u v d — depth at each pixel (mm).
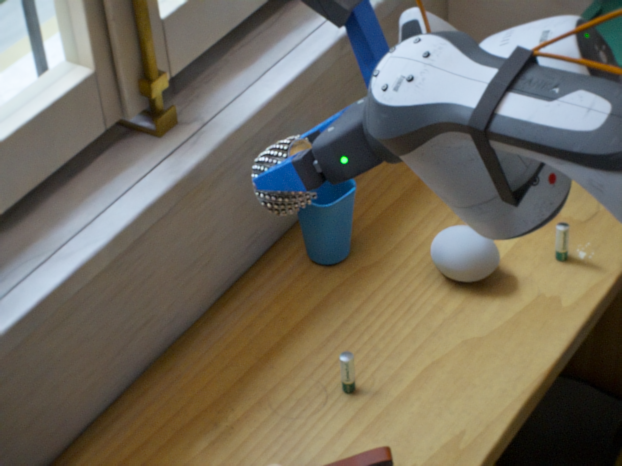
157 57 1573
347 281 1722
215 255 1684
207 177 1620
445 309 1674
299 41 1700
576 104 977
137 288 1571
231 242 1705
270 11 1756
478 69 1045
